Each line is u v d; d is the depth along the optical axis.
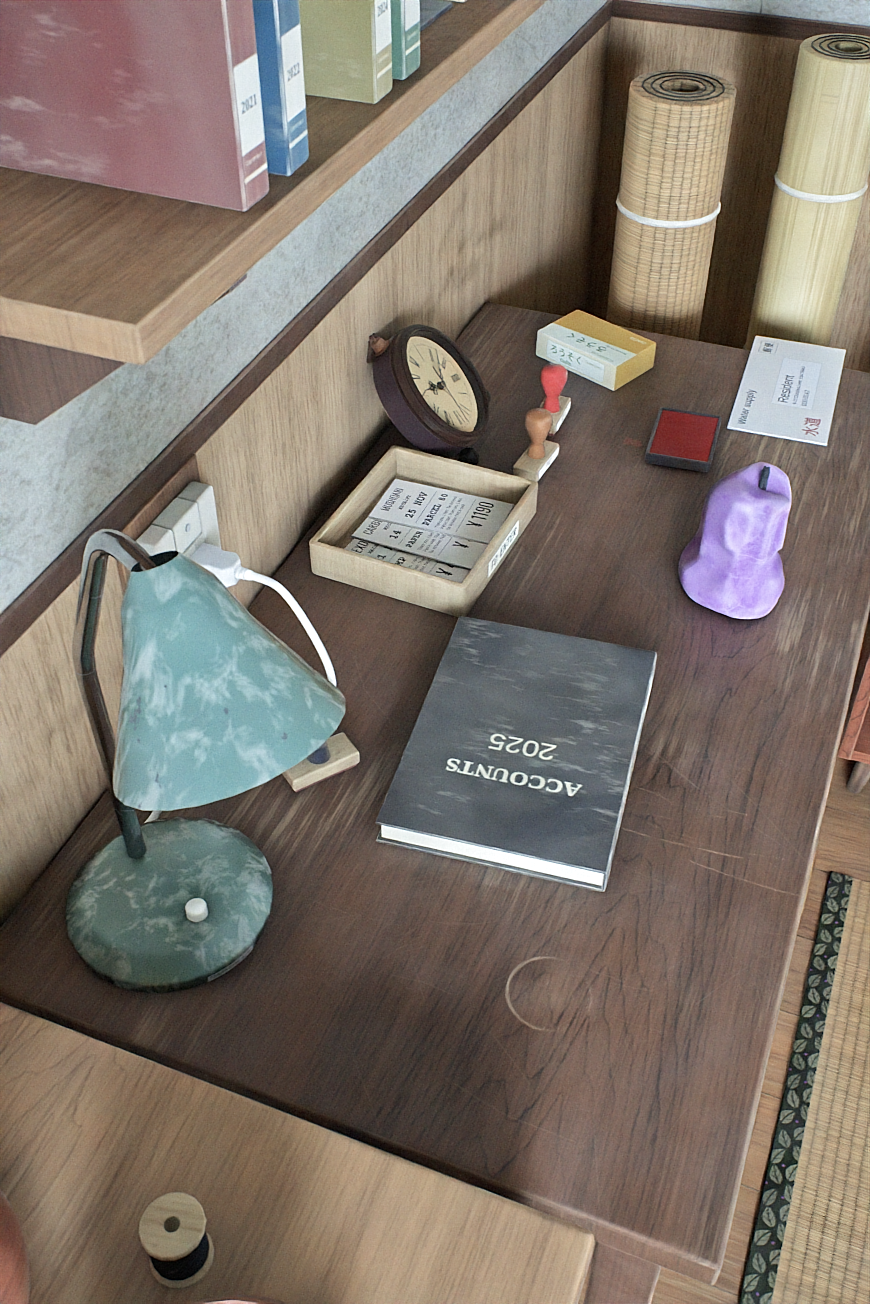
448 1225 0.652
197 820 0.896
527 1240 0.646
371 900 0.874
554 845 0.881
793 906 0.870
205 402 0.955
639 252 1.524
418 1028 0.802
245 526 1.066
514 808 0.906
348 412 1.214
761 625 1.084
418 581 1.083
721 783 0.952
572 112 1.671
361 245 1.150
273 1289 0.629
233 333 0.969
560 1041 0.795
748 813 0.931
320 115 0.651
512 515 1.140
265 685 0.601
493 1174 0.733
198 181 0.564
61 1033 0.732
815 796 0.943
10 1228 0.593
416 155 1.218
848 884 1.742
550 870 0.884
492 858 0.893
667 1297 1.351
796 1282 1.358
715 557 1.076
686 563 1.103
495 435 1.299
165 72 0.537
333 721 0.619
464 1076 0.778
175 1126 0.691
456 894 0.878
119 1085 0.709
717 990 0.822
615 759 0.941
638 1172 0.734
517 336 1.449
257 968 0.834
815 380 1.374
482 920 0.862
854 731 1.745
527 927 0.858
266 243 0.569
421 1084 0.774
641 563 1.146
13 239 0.544
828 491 1.227
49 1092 0.706
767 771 0.961
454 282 1.404
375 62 0.649
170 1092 0.706
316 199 0.604
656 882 0.885
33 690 0.832
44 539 0.806
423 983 0.826
